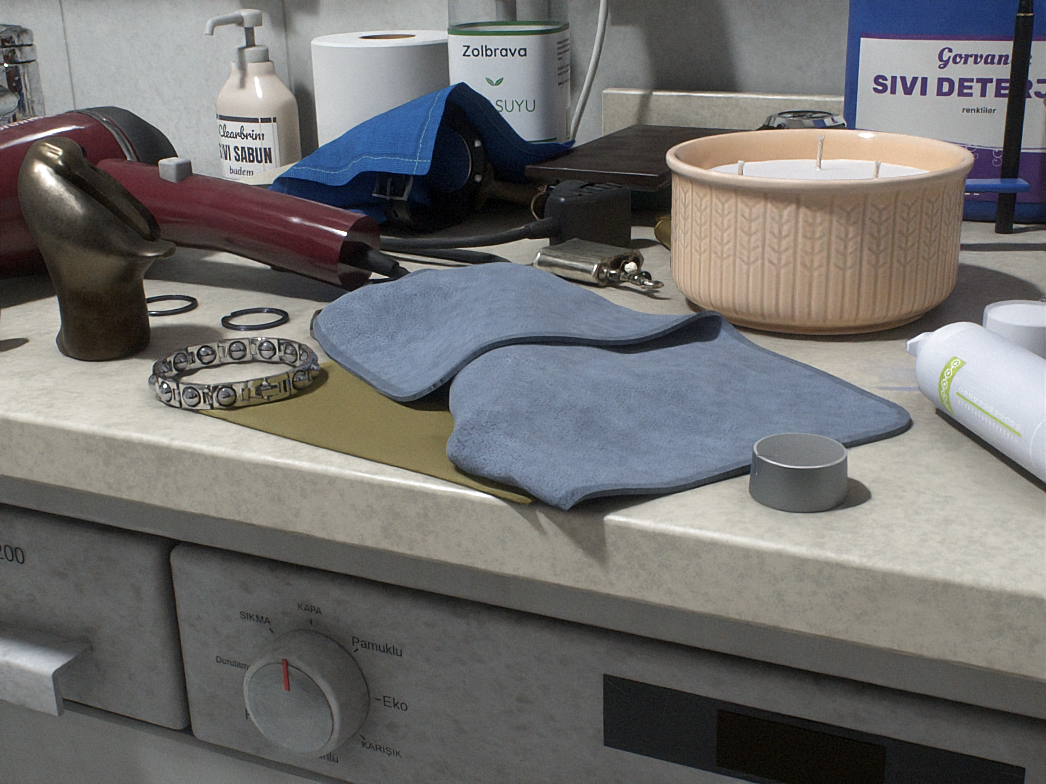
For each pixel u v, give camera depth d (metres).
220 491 0.491
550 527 0.434
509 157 0.824
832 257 0.569
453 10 1.078
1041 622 0.374
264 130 1.102
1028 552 0.393
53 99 1.285
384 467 0.465
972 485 0.439
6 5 1.272
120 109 0.743
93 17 1.233
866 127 0.805
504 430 0.450
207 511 0.497
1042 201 0.776
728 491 0.439
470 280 0.576
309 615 0.553
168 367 0.550
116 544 0.590
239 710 0.589
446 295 0.572
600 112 1.053
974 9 0.754
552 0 1.040
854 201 0.560
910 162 0.652
